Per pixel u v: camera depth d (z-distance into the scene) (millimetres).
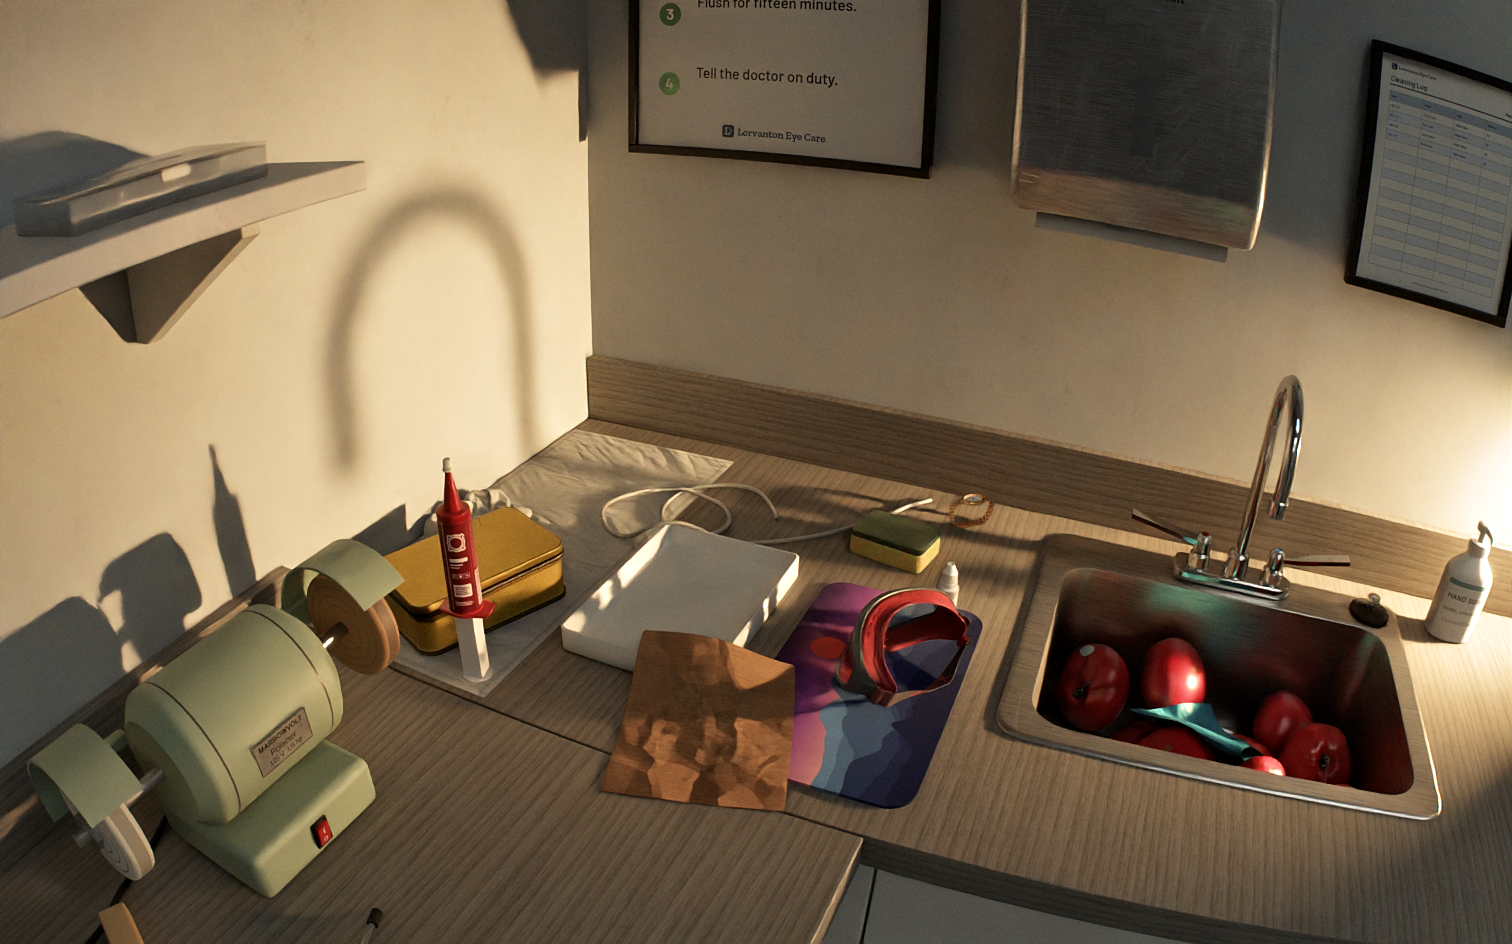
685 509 1244
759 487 1303
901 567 1120
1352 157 905
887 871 759
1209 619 1079
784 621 1027
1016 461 1237
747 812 775
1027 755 834
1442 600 943
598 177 1342
